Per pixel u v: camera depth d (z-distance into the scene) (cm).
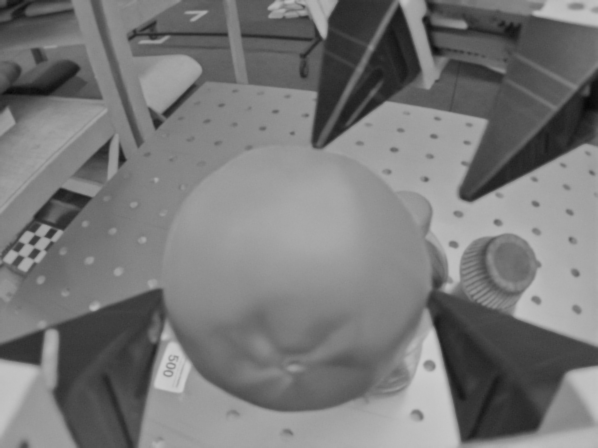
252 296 7.7
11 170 61.9
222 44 296.5
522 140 9.5
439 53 16.6
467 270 38.6
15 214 57.2
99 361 6.6
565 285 40.9
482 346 7.4
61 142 65.4
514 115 9.8
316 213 7.8
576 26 9.3
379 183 8.9
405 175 55.3
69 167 65.8
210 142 64.4
